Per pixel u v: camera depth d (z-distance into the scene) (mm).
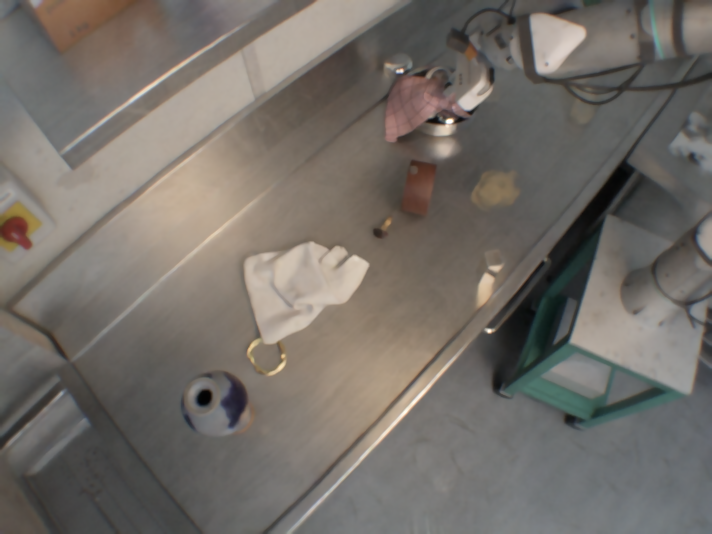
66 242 853
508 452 1634
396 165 1124
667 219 1226
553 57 728
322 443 859
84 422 983
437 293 985
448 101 1075
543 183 1100
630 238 1189
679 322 1086
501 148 1145
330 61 1082
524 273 988
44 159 707
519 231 1045
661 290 979
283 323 933
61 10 436
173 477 829
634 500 1536
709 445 1604
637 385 1722
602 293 1124
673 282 936
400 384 905
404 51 1278
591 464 1603
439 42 1294
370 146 1149
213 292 991
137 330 955
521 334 1824
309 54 1046
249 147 1070
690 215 1155
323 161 1132
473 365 1776
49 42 473
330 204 1080
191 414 719
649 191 1214
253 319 961
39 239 708
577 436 1649
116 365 922
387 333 949
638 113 1200
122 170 856
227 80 915
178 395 897
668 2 599
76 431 980
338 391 901
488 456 1630
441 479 1600
